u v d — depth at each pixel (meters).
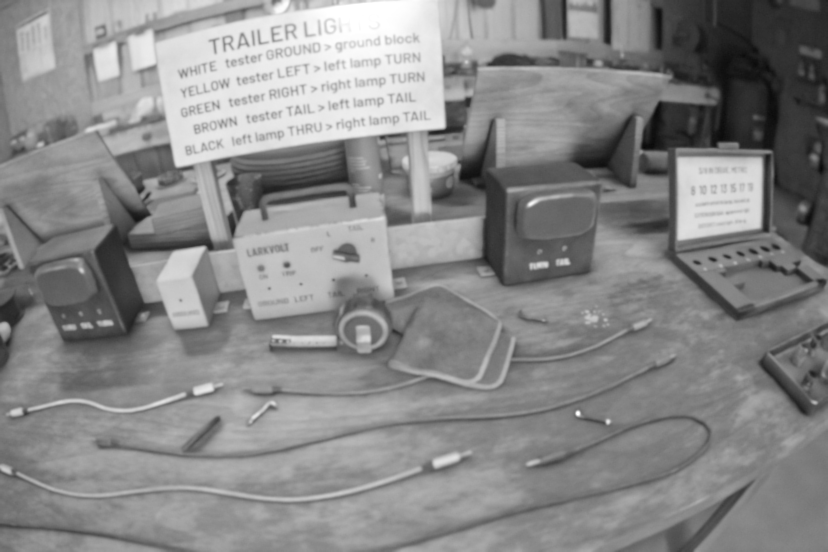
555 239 0.621
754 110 3.110
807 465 1.024
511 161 1.001
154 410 0.451
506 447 0.404
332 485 0.375
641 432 0.396
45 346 0.549
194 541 0.311
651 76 0.799
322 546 0.319
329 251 0.571
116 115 2.796
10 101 2.426
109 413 0.440
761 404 0.390
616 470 0.362
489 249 0.685
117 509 0.326
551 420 0.427
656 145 3.303
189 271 0.563
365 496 0.365
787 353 0.446
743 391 0.414
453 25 3.102
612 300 0.597
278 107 0.603
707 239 0.689
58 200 0.808
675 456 0.362
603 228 0.791
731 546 0.886
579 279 0.649
